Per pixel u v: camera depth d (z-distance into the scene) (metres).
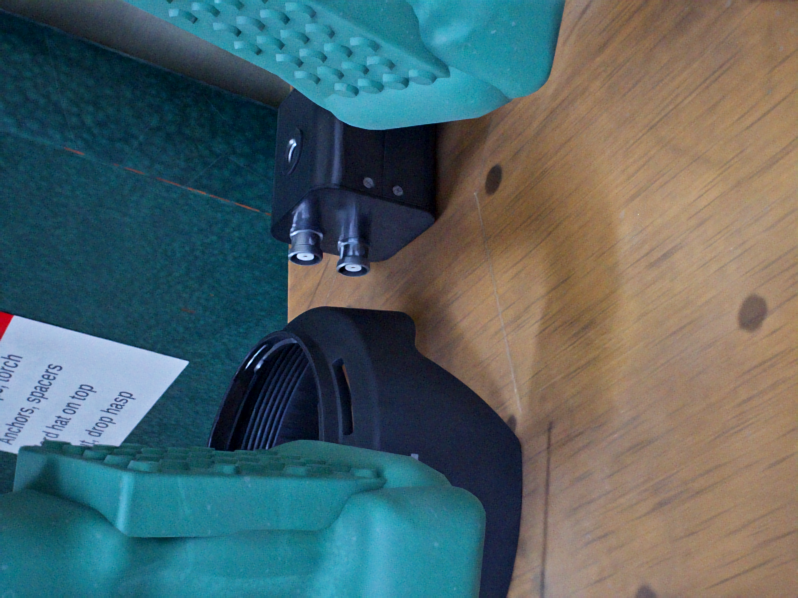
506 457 0.272
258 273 0.686
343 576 0.116
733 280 0.224
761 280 0.218
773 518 0.203
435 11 0.123
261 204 0.534
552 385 0.269
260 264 0.679
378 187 0.326
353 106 0.139
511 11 0.122
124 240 0.662
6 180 0.619
